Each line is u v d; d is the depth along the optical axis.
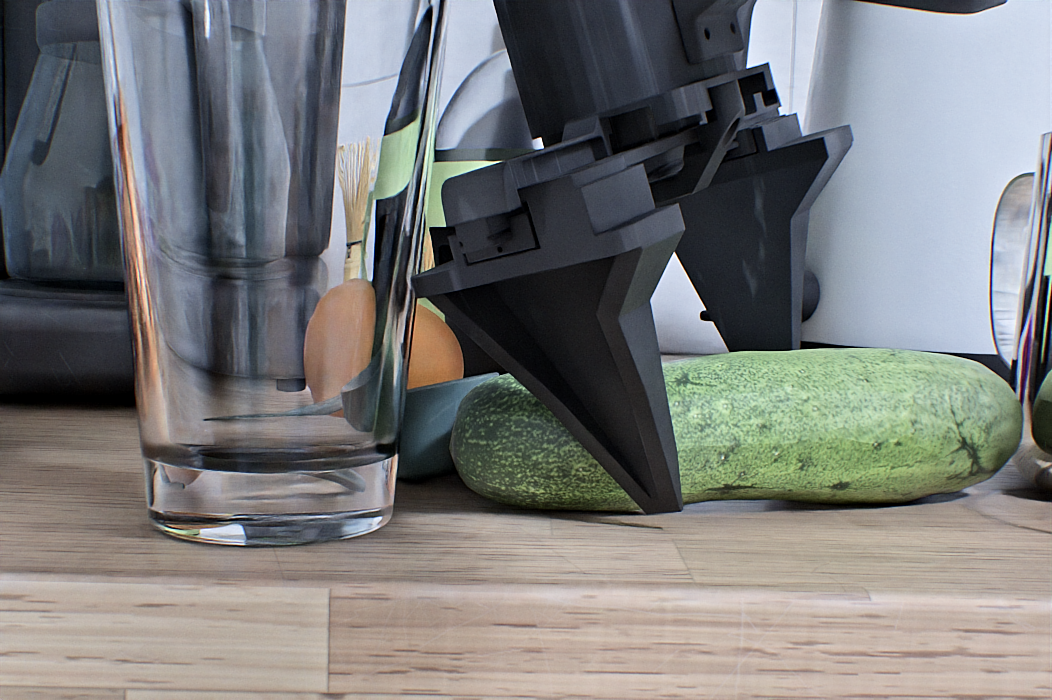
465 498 0.358
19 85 0.652
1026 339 0.387
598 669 0.266
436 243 0.485
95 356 0.511
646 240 0.273
